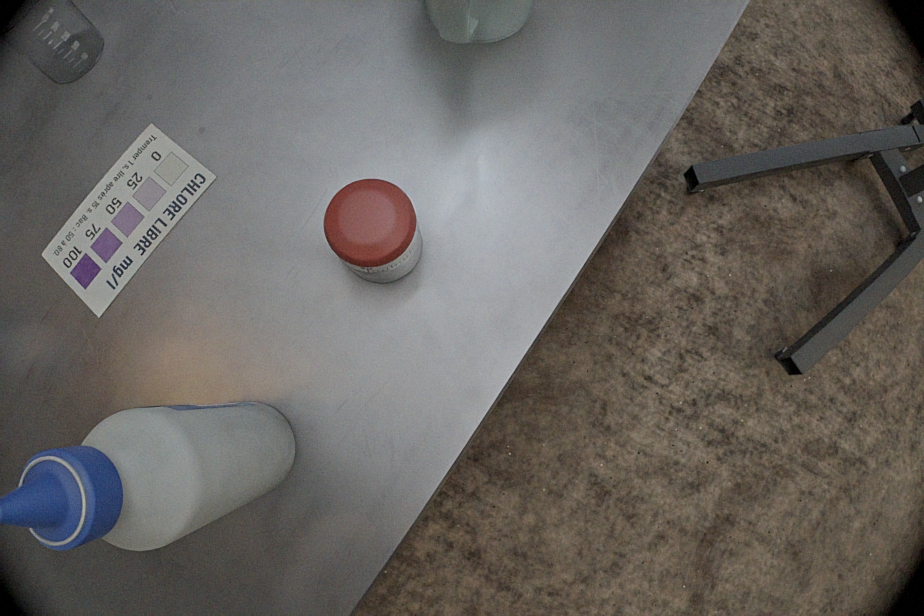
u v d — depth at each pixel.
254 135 0.373
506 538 1.155
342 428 0.332
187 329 0.346
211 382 0.339
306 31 0.390
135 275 0.354
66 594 0.311
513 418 1.206
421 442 0.329
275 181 0.365
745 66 1.376
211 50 0.389
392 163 0.366
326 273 0.352
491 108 0.373
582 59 0.380
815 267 1.261
